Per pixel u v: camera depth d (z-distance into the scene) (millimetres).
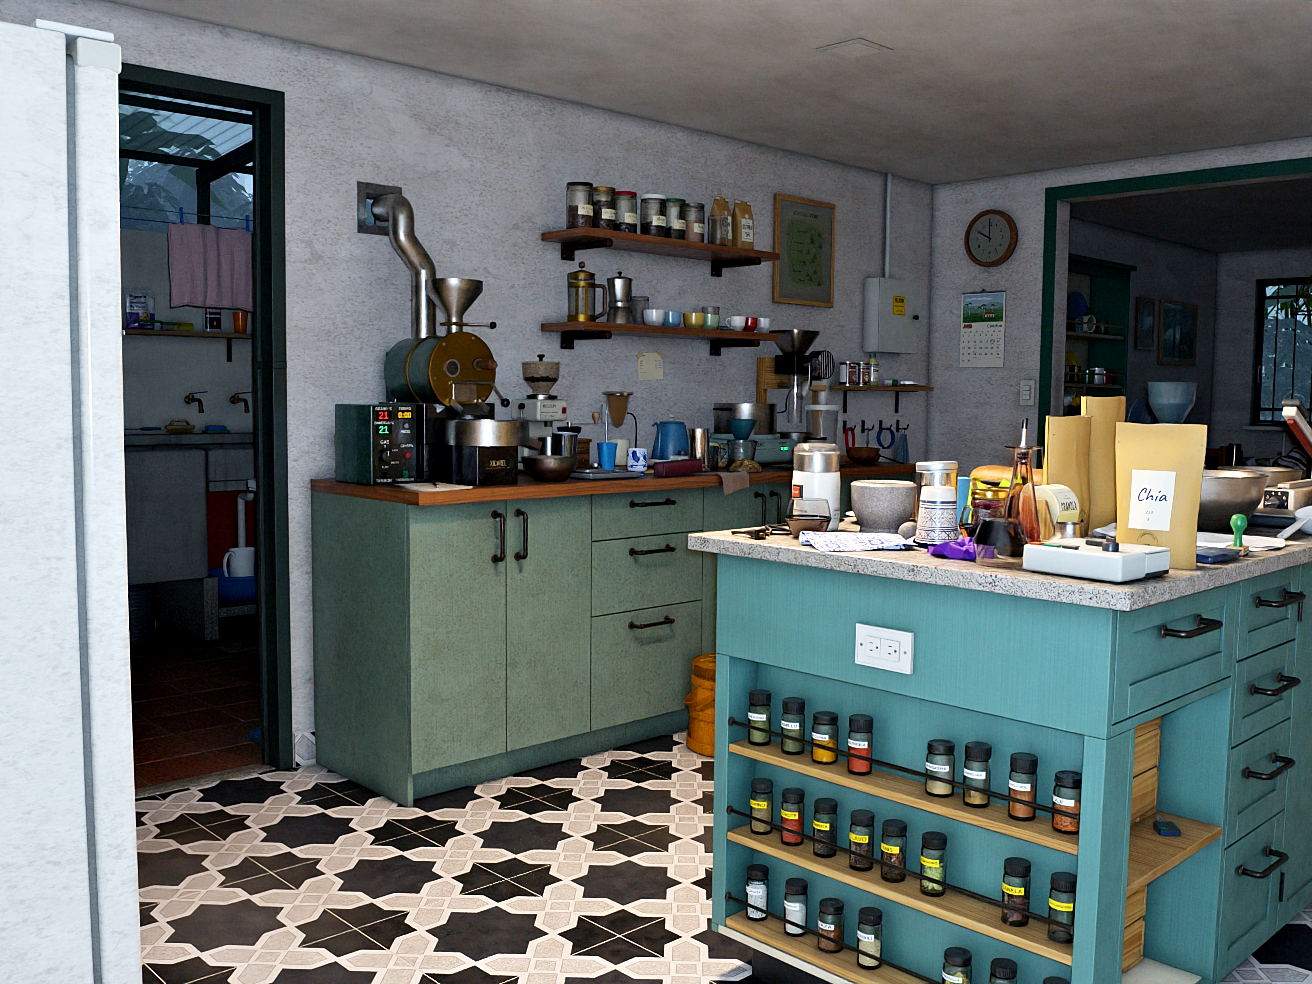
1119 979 1879
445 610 3379
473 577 3438
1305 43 3405
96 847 1566
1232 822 2171
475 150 4017
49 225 1467
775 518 4341
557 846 3088
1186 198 6114
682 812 3353
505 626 3529
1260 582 2182
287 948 2492
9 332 1443
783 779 2364
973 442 5788
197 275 4805
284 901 2724
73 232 1498
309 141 3601
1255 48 3469
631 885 2847
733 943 2548
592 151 4368
